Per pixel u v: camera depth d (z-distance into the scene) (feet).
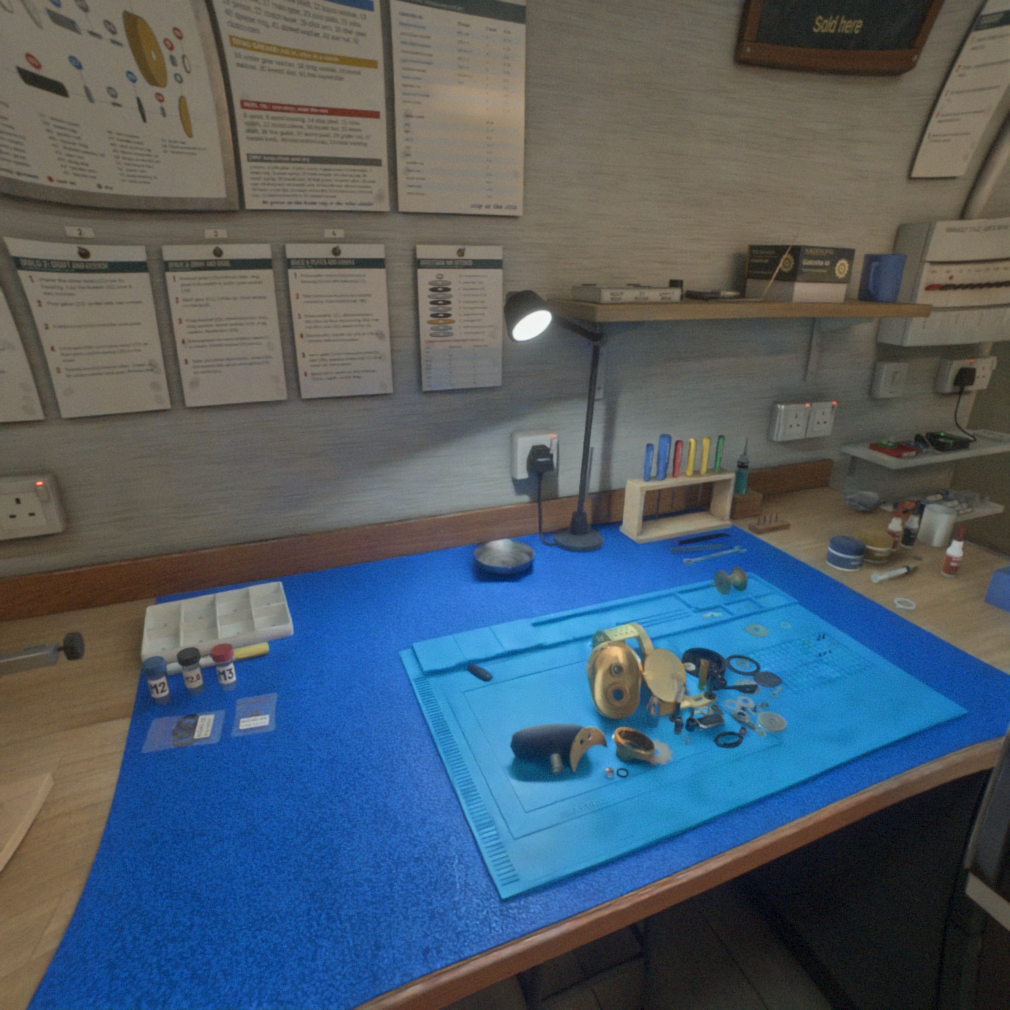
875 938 3.455
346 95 2.844
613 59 3.284
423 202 3.147
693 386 4.249
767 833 1.951
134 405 2.958
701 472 4.089
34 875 1.831
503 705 2.492
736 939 4.190
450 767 2.188
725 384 4.350
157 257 2.813
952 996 3.186
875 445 4.846
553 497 4.123
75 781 2.116
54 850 1.889
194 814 1.986
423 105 2.985
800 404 4.544
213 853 1.854
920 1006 3.341
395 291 3.282
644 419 4.187
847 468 5.159
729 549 3.898
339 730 2.372
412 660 2.764
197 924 1.658
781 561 3.749
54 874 1.825
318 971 1.548
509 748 2.275
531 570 3.600
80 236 2.674
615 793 2.086
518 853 1.868
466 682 2.624
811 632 3.005
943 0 3.877
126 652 2.819
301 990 1.512
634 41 3.294
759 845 1.910
